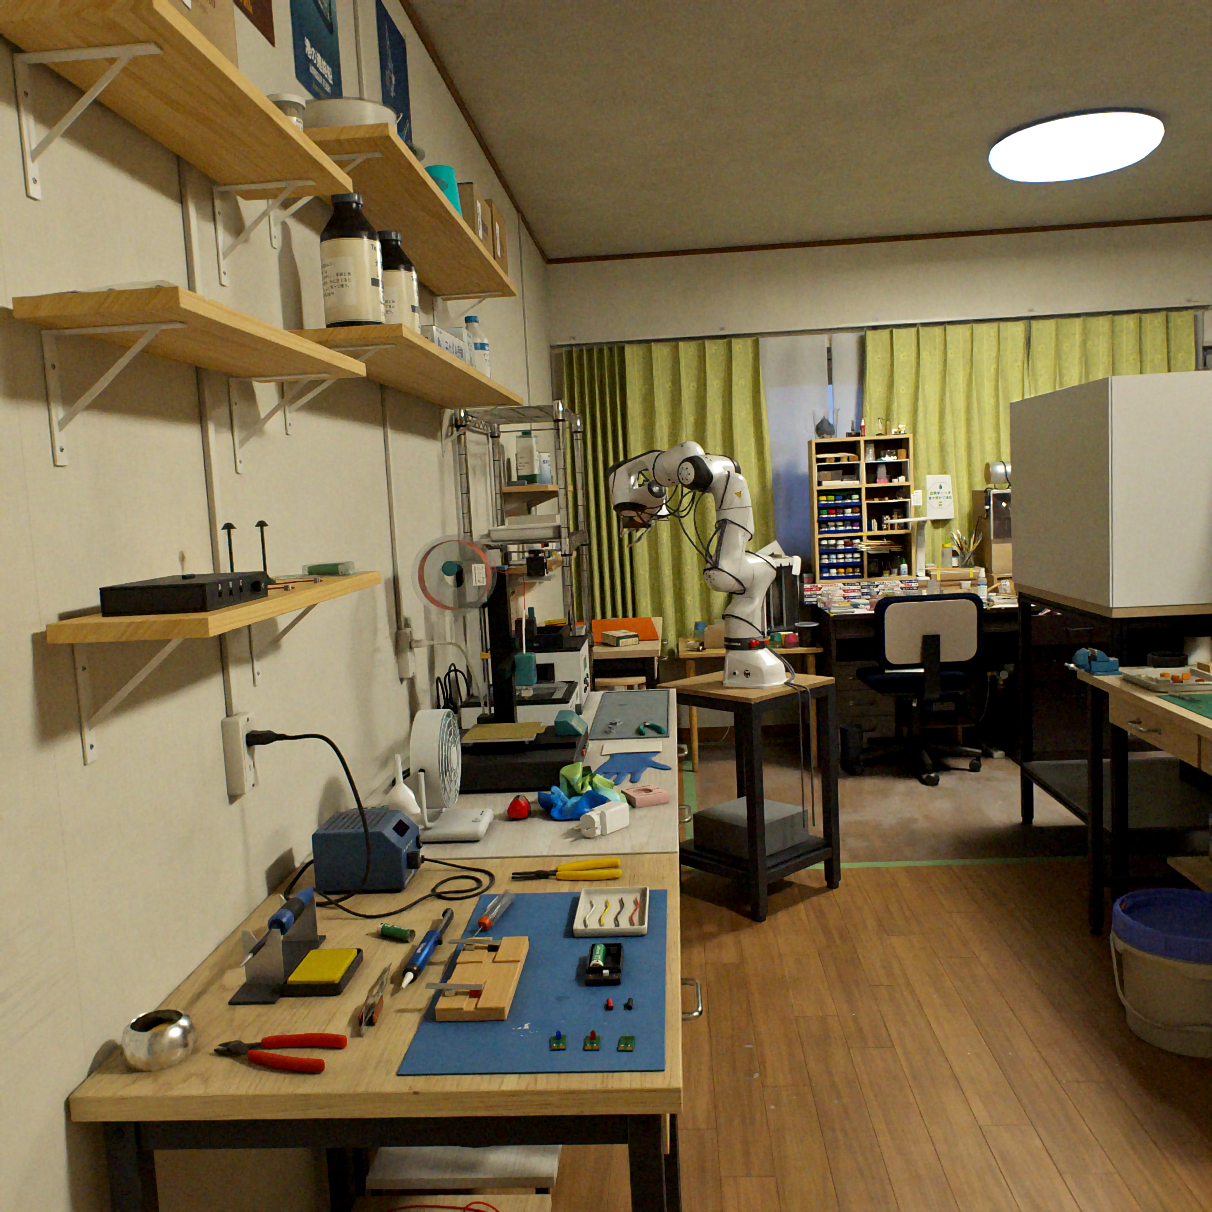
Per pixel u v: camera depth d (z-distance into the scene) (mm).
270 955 1169
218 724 1332
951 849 3681
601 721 2457
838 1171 1991
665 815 1722
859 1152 2044
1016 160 3723
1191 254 5125
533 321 4701
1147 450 2947
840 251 5222
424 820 1598
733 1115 2186
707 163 3883
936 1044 2419
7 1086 894
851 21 2750
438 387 2221
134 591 992
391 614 2158
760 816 3121
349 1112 957
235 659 1391
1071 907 3139
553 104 3221
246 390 1468
